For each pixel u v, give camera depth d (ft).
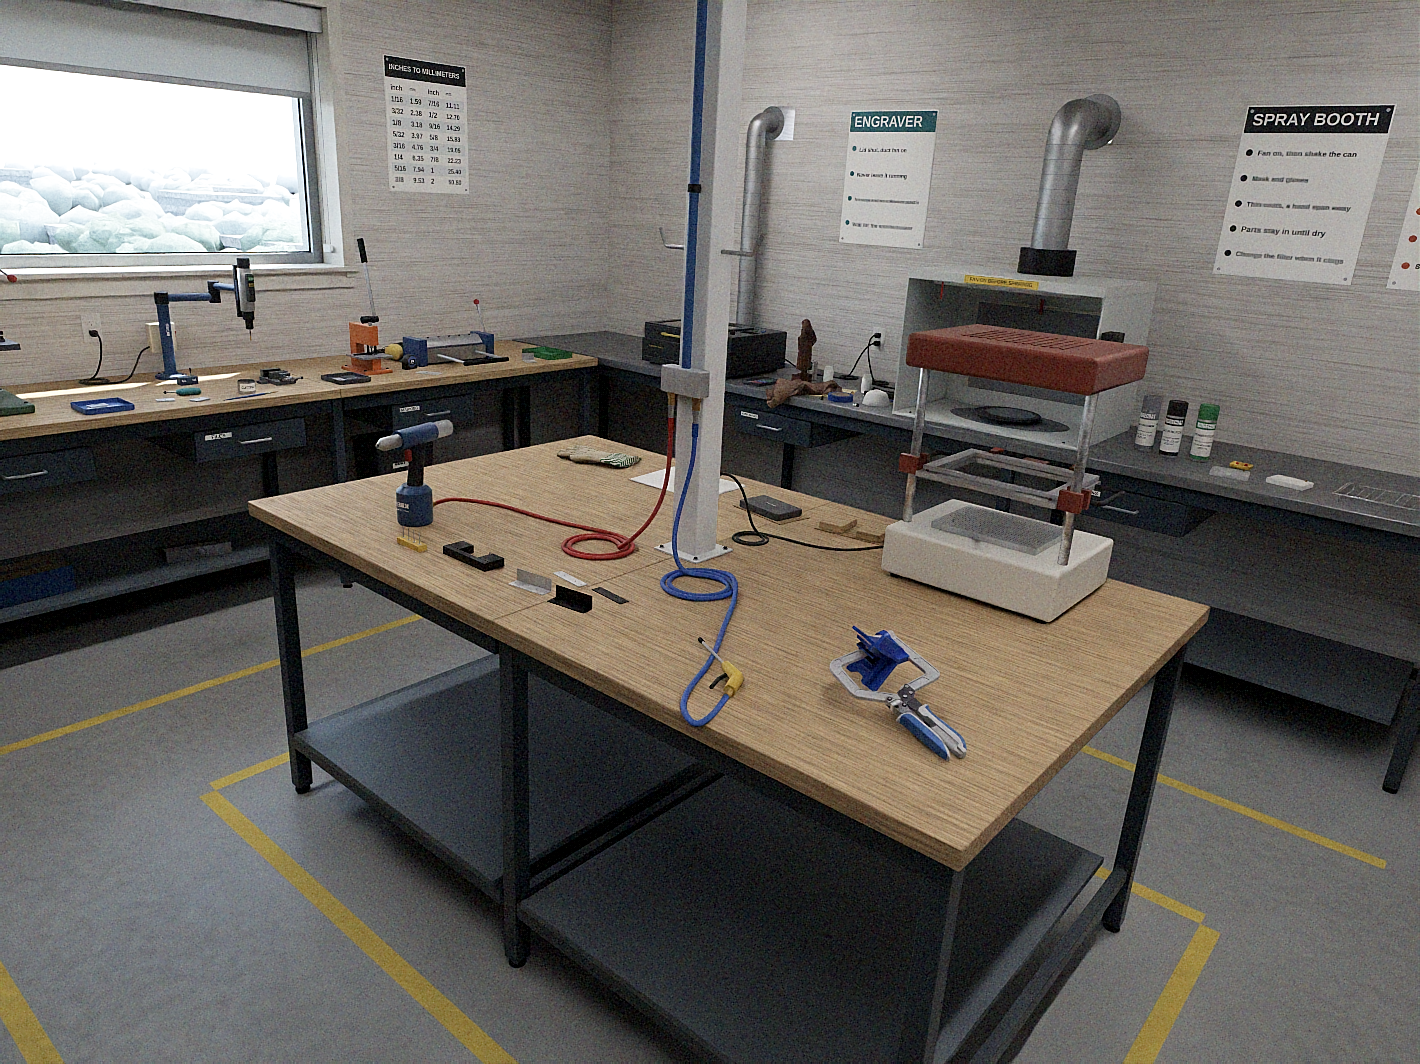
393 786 8.487
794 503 9.366
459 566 7.398
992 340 6.865
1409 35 10.870
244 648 12.334
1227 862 9.233
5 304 12.237
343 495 8.890
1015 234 14.199
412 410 14.355
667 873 7.588
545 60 17.374
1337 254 11.718
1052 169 12.589
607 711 6.078
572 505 8.955
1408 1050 7.223
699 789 8.874
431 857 8.717
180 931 7.721
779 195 16.684
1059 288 11.756
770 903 7.325
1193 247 12.724
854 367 15.924
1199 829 9.710
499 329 18.064
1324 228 11.747
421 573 7.228
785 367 16.867
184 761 9.927
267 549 13.641
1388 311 11.524
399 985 7.317
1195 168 12.516
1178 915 8.495
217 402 12.153
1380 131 11.204
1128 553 14.115
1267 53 11.758
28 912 7.831
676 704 5.573
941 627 6.782
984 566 7.063
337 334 15.679
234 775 9.740
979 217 14.493
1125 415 13.106
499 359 15.307
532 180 17.800
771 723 5.426
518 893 7.301
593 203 19.017
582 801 8.421
